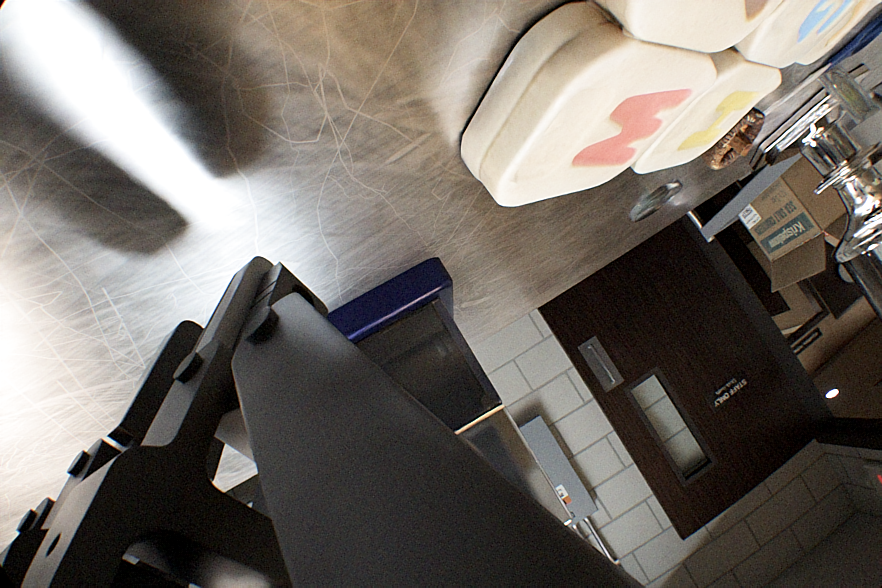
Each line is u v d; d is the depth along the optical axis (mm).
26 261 80
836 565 1734
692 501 2023
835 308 4689
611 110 122
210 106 78
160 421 56
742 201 1112
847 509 1982
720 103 173
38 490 189
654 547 2104
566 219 271
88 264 92
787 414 2068
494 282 312
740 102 187
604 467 2238
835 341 4623
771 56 148
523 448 190
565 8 101
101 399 149
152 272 109
